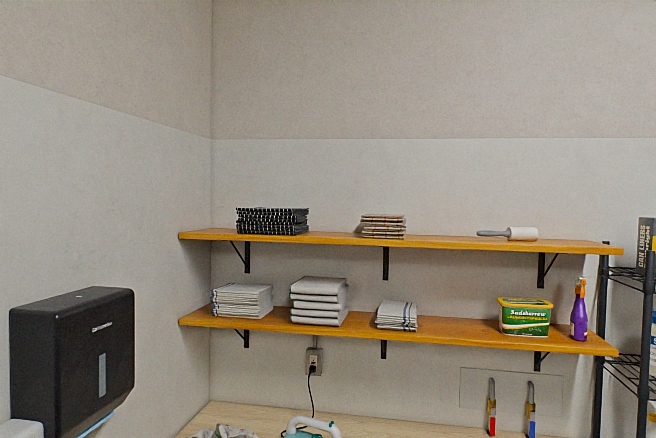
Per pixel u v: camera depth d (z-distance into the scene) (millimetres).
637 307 1727
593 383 1767
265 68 1950
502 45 1776
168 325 1685
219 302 1785
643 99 1696
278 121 1950
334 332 1637
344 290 1812
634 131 1706
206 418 1885
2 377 996
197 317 1768
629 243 1723
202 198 1933
